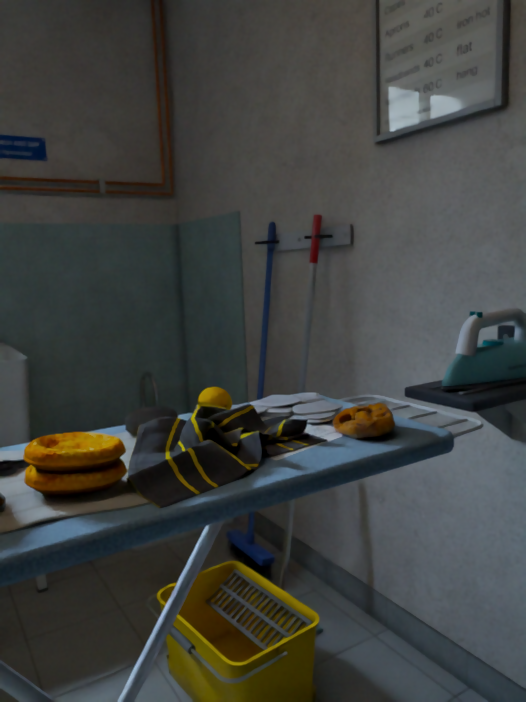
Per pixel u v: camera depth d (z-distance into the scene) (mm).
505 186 1254
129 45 2554
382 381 1661
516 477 1314
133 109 2595
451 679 1532
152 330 2753
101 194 2561
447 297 1425
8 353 2261
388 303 1604
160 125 2639
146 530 578
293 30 1830
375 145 1577
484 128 1282
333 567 1964
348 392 1800
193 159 2545
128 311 2679
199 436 723
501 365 1107
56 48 2396
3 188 2320
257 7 1987
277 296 2087
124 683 1566
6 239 2368
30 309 2448
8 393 1877
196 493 635
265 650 1307
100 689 1547
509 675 1393
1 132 2321
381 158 1564
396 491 1663
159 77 2643
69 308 2534
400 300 1563
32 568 521
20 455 797
